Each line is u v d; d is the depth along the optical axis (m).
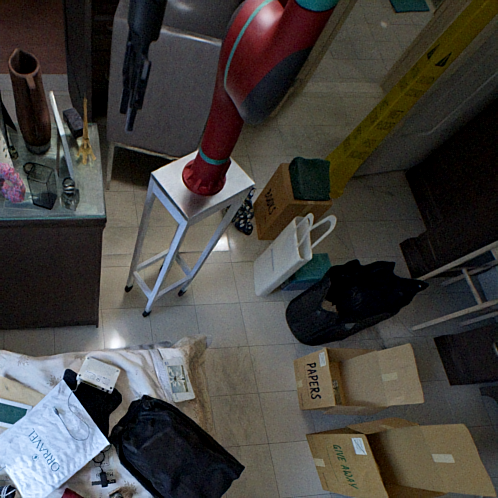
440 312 1.654
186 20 1.209
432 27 1.748
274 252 1.463
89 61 1.276
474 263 1.595
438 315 1.649
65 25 1.540
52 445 0.740
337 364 1.537
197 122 1.259
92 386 0.884
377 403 1.319
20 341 1.481
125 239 1.655
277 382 1.503
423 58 1.235
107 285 1.582
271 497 1.368
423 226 1.792
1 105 0.685
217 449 0.824
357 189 1.832
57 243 0.840
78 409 0.748
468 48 1.832
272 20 0.480
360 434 1.148
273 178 1.557
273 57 0.481
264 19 0.487
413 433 1.180
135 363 0.903
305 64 1.705
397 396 1.240
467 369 1.493
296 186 1.438
